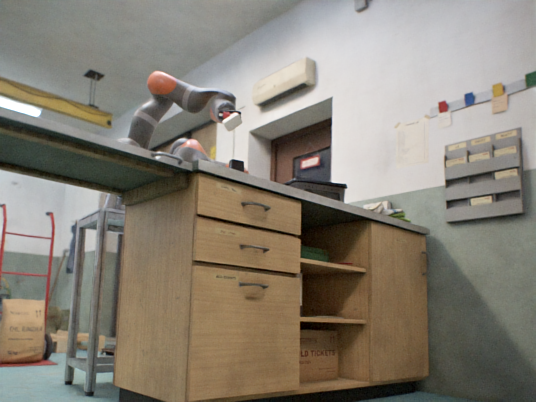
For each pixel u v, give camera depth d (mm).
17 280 6929
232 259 1719
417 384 2690
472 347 2479
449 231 2644
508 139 2448
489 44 2583
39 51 4685
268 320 1816
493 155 2488
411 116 2907
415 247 2612
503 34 2535
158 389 1688
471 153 2591
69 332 2441
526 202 2354
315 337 2193
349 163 3230
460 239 2592
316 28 3617
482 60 2602
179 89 2413
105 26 4228
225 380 1652
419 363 2540
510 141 2440
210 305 1634
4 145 1482
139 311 1859
